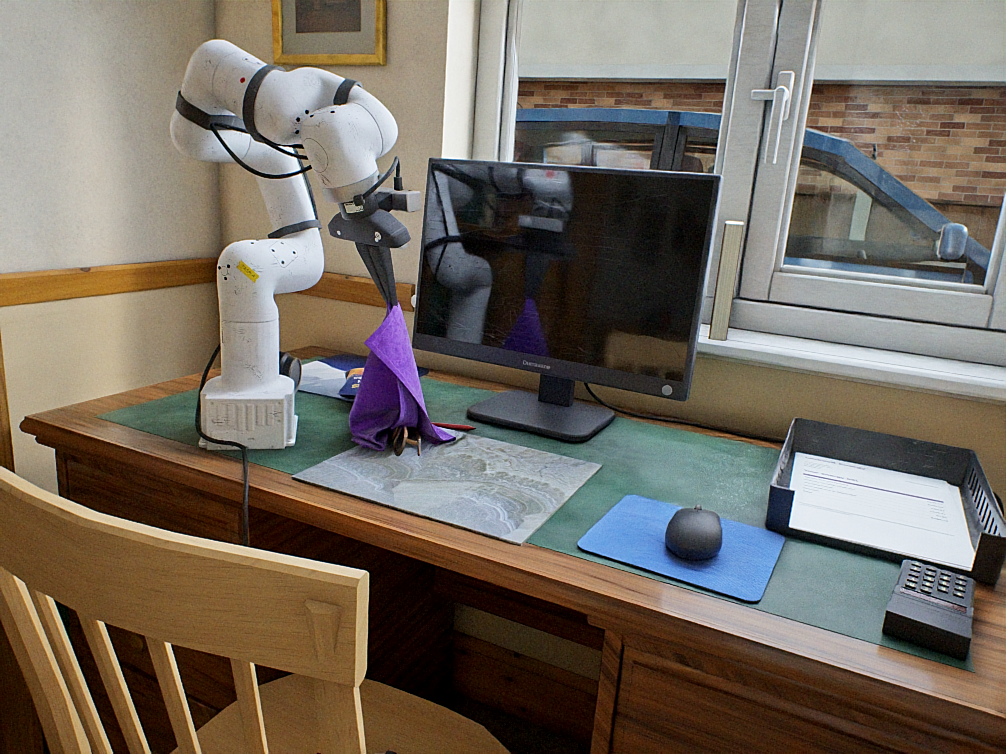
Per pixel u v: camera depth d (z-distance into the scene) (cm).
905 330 127.0
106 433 105.8
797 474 107.3
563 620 140.4
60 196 139.2
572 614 139.3
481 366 151.1
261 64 95.5
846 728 69.1
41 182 135.5
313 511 88.0
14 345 136.1
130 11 145.4
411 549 82.2
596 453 111.9
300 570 44.2
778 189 132.5
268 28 157.7
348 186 91.9
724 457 114.2
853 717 68.5
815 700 69.7
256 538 100.8
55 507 49.6
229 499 96.9
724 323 126.1
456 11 141.4
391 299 104.0
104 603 48.9
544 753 152.7
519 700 161.6
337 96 93.6
